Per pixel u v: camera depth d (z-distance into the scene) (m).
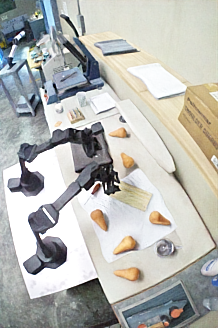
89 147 0.768
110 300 0.669
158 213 0.819
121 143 1.146
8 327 1.119
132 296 0.684
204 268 0.676
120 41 0.851
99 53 0.784
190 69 0.568
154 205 0.908
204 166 0.401
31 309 1.267
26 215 1.084
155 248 0.739
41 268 0.889
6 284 1.399
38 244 0.772
